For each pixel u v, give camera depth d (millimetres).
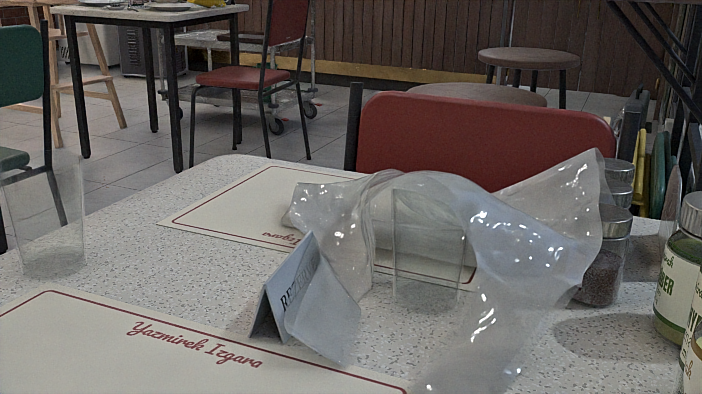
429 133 1012
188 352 504
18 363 487
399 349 516
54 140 3529
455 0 4673
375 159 1055
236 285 607
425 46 4864
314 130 4000
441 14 4743
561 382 480
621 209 580
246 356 501
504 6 4581
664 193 1432
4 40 1697
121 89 5000
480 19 4645
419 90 1592
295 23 3075
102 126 3987
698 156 1430
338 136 3884
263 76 2915
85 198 2865
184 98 4050
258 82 2990
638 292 610
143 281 611
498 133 969
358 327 544
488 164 983
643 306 586
